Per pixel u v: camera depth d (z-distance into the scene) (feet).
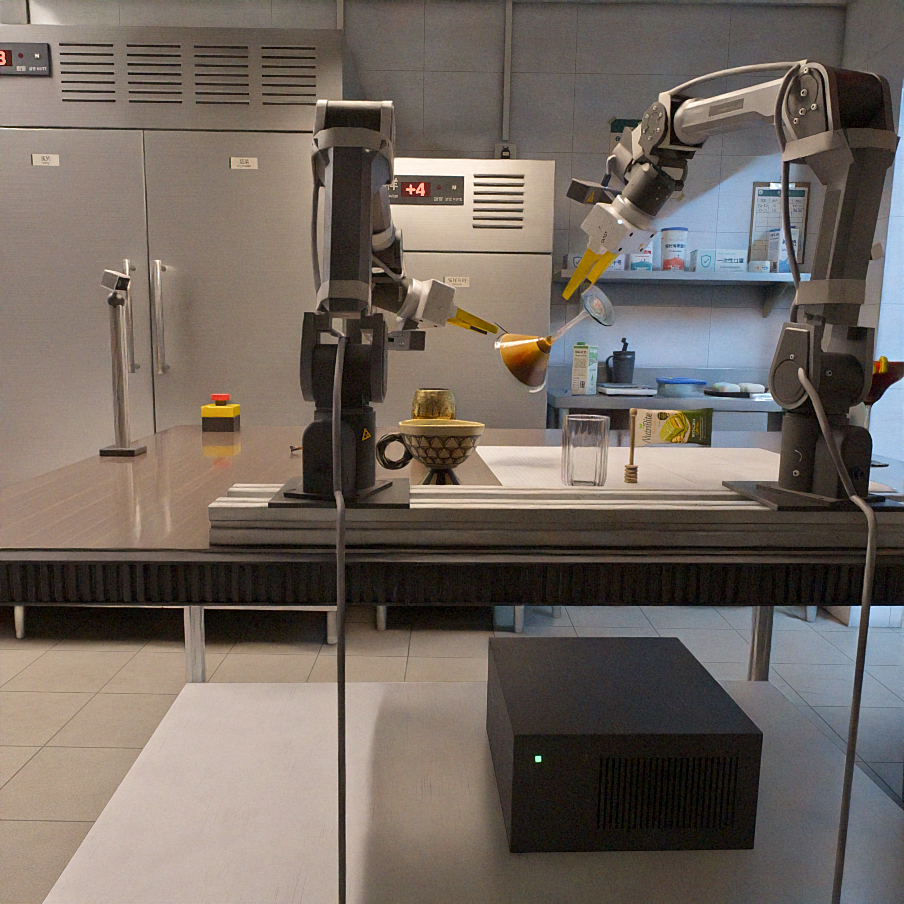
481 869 3.908
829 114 2.436
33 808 5.574
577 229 10.203
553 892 3.753
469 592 2.396
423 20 9.828
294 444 4.840
